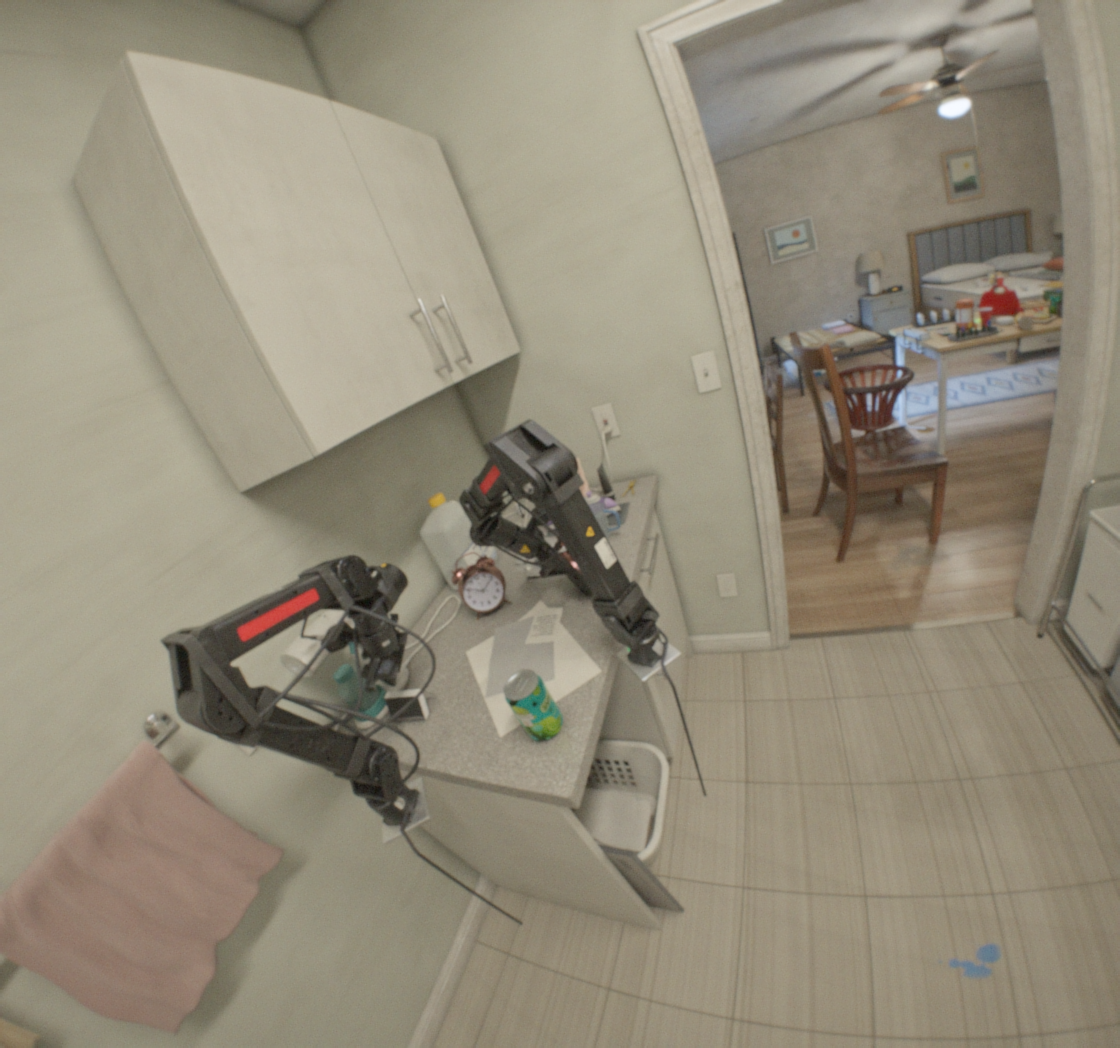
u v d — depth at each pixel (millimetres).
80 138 449
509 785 588
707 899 975
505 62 847
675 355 1159
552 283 1154
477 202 1081
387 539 1081
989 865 719
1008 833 749
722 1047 660
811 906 855
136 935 375
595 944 968
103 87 462
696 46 748
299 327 589
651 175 920
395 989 794
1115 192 514
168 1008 370
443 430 1354
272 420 599
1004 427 2174
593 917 1036
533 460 588
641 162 909
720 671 1649
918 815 911
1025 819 749
